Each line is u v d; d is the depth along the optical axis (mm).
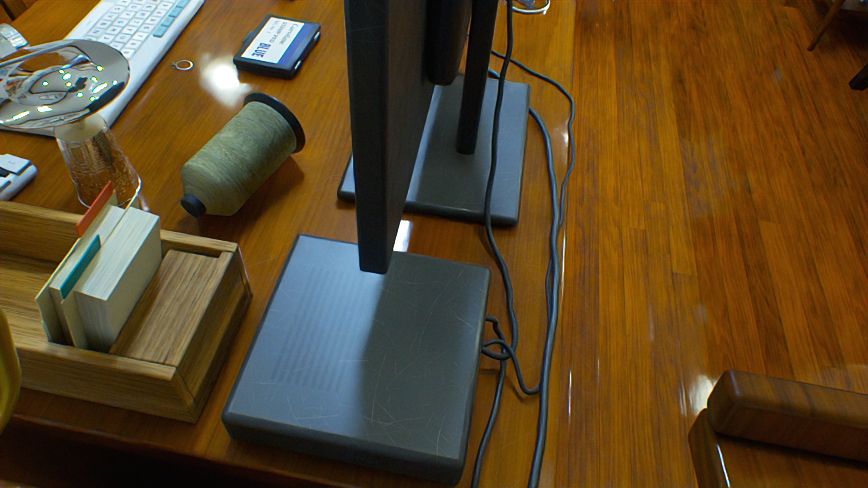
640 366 1382
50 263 551
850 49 2297
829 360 1416
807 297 1531
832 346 1441
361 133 339
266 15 850
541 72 794
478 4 525
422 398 445
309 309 490
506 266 585
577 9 2390
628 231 1646
